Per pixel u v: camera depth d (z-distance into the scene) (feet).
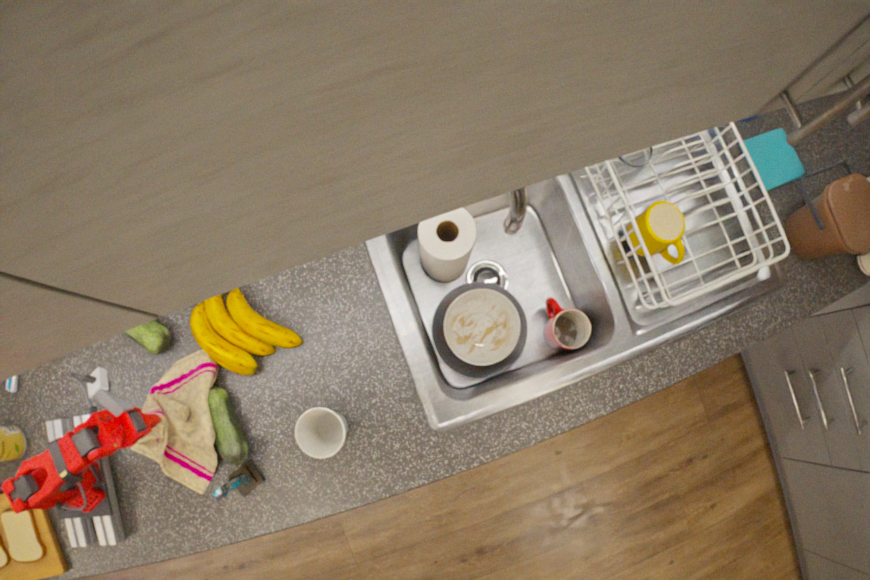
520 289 3.671
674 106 1.106
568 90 0.861
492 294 3.460
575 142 1.137
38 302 0.862
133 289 1.014
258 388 2.992
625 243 3.173
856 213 2.598
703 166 3.272
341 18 0.504
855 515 4.071
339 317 3.068
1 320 0.857
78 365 2.995
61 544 2.782
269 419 2.962
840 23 0.870
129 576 5.465
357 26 0.526
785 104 1.251
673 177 3.254
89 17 0.359
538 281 3.682
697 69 0.932
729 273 3.148
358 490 2.899
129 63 0.436
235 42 0.477
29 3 0.310
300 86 0.596
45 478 2.196
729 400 5.919
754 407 5.903
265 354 2.968
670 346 3.053
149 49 0.432
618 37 0.726
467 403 2.983
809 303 3.105
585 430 5.861
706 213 3.215
